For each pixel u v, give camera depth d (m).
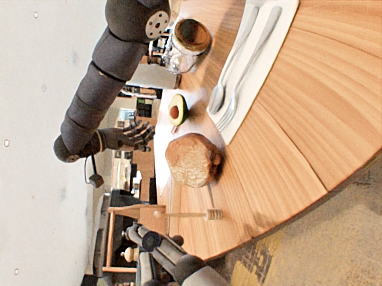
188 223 0.377
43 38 2.599
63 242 4.452
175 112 0.435
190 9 0.460
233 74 0.228
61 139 0.326
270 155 0.157
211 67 0.314
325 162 0.094
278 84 0.145
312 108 0.107
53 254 3.674
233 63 0.225
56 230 4.013
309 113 0.110
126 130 0.487
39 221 3.133
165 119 0.783
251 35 0.177
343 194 0.455
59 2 2.734
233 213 0.211
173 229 0.443
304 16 0.100
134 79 0.534
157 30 0.194
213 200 0.274
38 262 2.870
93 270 0.947
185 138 0.260
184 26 0.297
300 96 0.119
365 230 0.335
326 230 0.498
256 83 0.177
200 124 0.363
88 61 5.769
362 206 0.368
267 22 0.143
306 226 0.606
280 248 0.730
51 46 2.976
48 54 2.940
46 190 3.514
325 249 0.477
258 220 0.161
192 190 0.378
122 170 6.141
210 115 0.296
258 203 0.166
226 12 0.242
